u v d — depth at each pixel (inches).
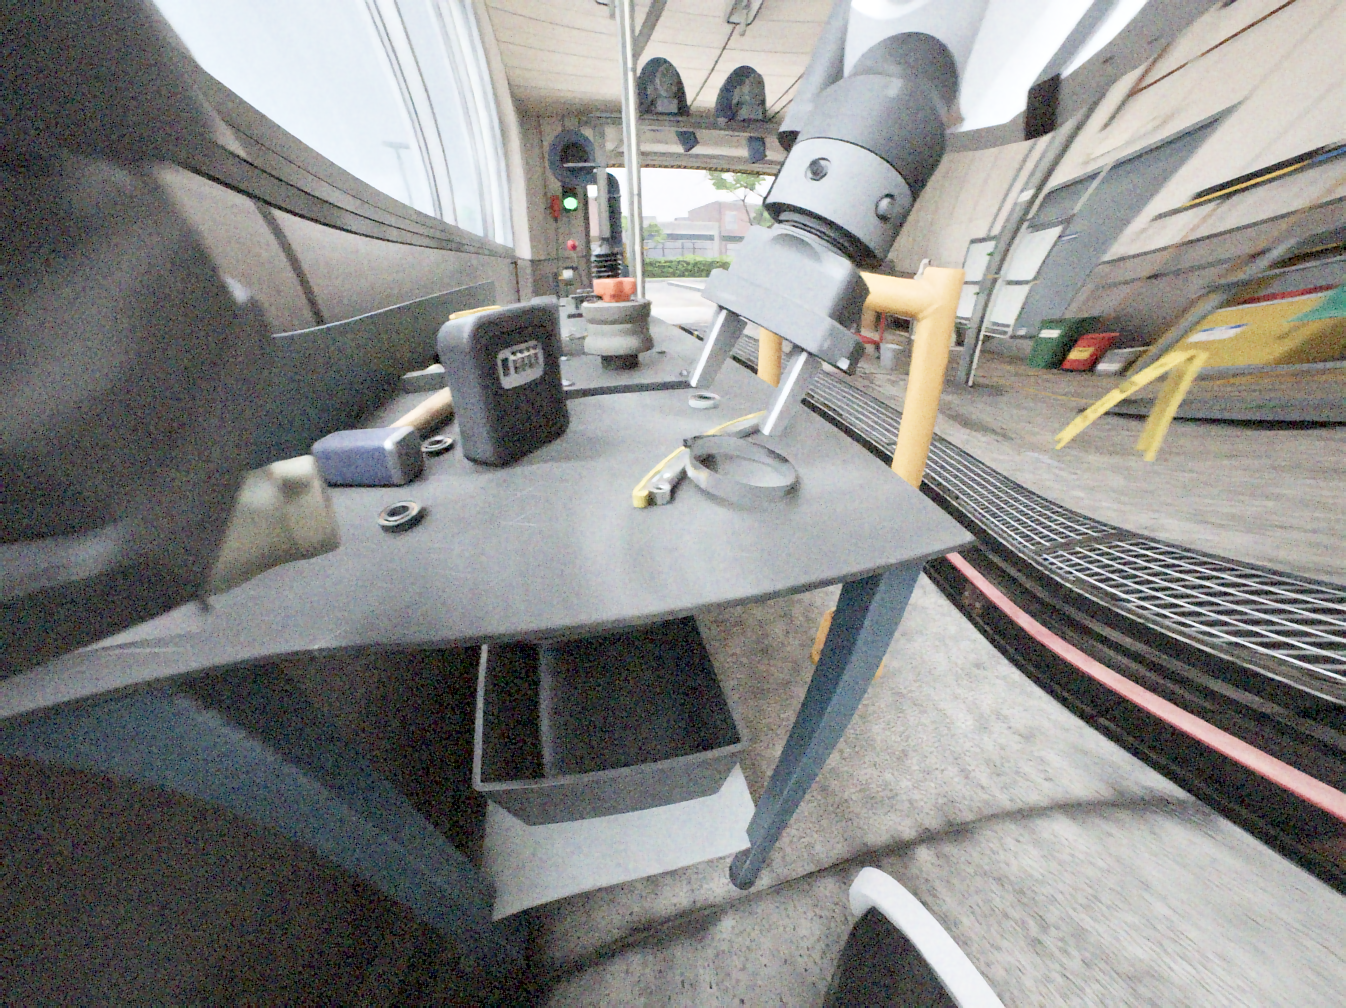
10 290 2.35
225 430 3.60
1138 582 56.41
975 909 27.33
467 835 31.22
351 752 11.74
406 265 40.38
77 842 13.10
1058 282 208.48
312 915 19.25
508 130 155.21
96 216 2.43
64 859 13.00
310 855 18.87
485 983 24.95
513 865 22.37
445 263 56.09
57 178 2.33
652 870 22.16
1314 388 130.23
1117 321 187.05
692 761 21.09
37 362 2.43
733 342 12.37
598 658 37.60
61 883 13.06
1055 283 209.56
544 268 278.01
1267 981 28.22
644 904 27.20
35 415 2.40
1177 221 177.19
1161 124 183.86
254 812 10.15
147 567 2.84
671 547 9.58
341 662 22.87
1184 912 29.34
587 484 12.11
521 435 13.37
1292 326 151.25
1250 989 27.82
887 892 22.92
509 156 149.26
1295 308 151.12
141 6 2.23
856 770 35.40
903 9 7.36
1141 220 183.58
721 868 29.04
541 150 235.82
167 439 3.08
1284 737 38.35
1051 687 39.95
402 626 7.46
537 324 13.94
